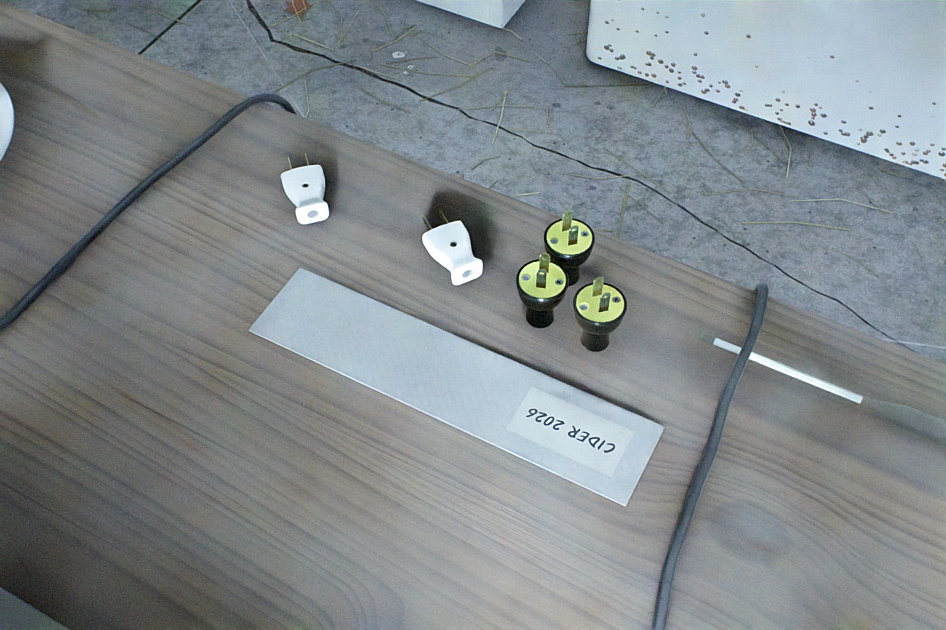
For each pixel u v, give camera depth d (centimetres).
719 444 61.7
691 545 57.8
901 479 60.2
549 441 61.7
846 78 178.8
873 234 182.1
